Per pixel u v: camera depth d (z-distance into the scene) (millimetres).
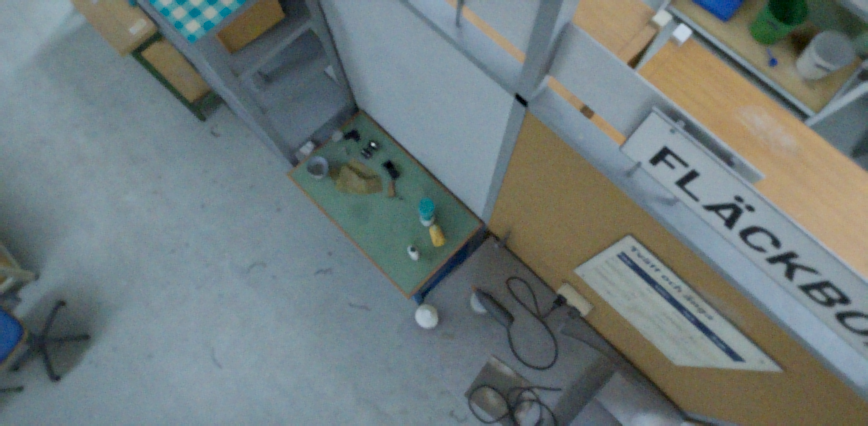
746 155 1203
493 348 2046
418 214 2152
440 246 2113
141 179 3161
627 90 871
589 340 2052
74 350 2874
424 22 1170
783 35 3097
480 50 1115
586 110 1578
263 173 3166
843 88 3143
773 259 857
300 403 2789
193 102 3127
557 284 1999
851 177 1186
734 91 1250
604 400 1871
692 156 821
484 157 1551
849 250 1137
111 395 2805
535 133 1168
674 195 944
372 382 2818
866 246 1139
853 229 1150
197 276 2989
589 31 1300
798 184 1182
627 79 850
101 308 2940
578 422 1852
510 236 2001
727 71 1266
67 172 3178
